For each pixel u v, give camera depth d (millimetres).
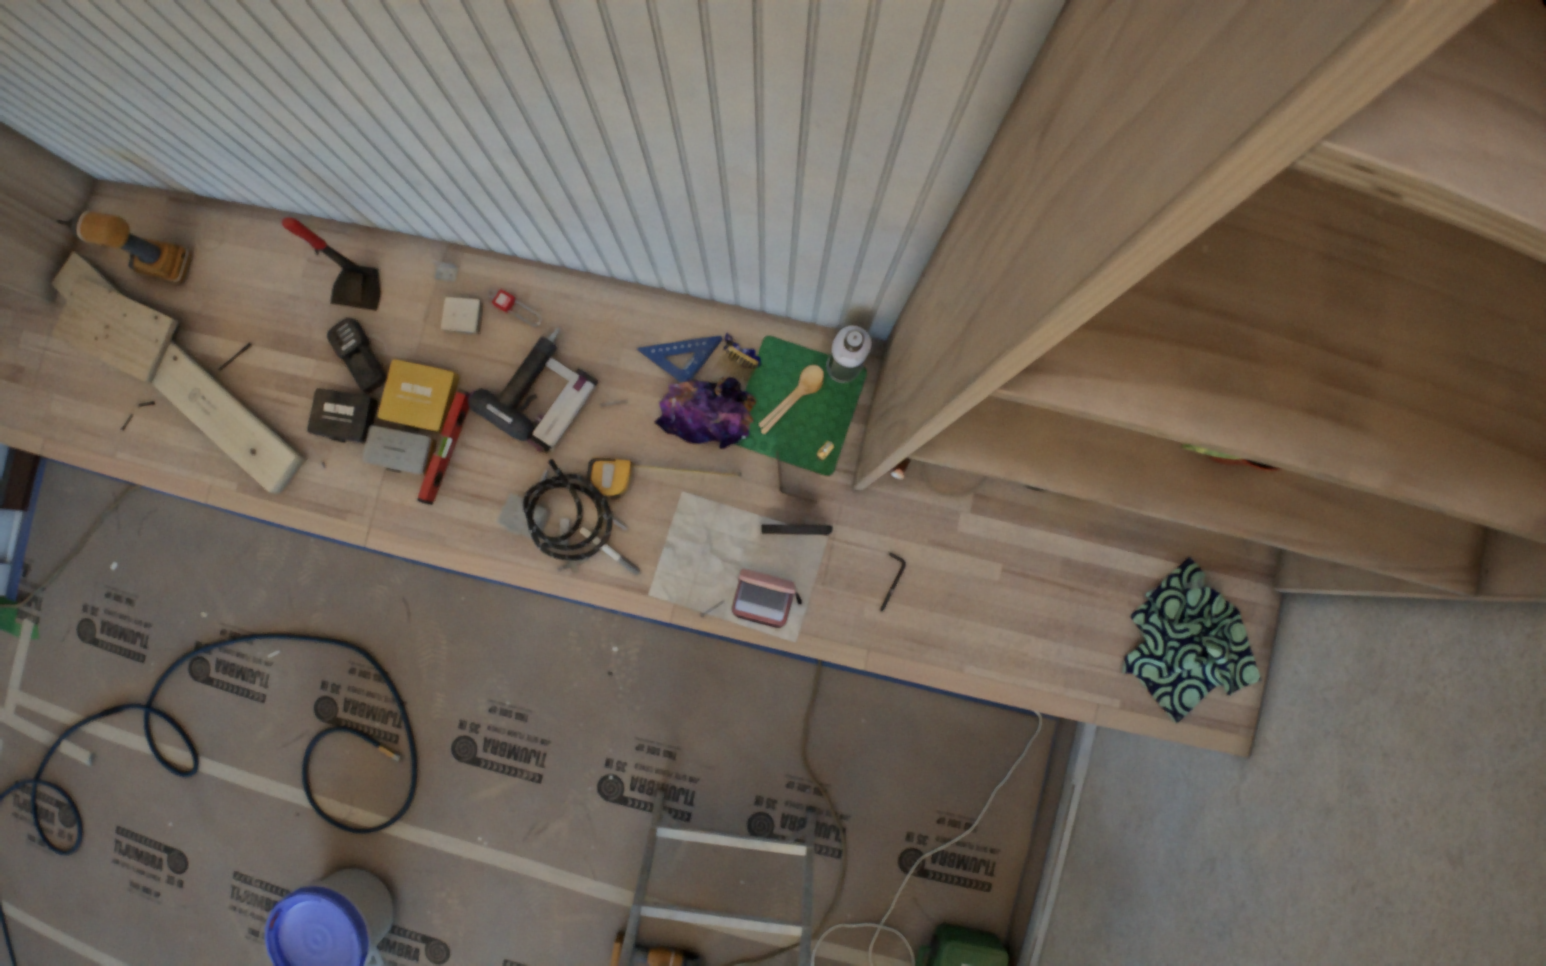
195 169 1425
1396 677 1144
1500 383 626
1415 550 999
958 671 1490
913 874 2343
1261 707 1475
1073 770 2224
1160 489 1010
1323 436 625
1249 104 254
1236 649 1483
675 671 2400
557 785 2378
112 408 1554
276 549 2446
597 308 1554
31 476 2460
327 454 1539
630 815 2368
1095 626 1493
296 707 2406
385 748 2377
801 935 1807
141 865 2371
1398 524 1002
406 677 2409
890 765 2369
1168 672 1464
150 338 1506
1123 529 1506
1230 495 1008
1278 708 1422
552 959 2336
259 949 2346
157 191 1591
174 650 2425
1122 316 635
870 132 840
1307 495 1007
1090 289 399
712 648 2404
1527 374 626
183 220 1584
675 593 1507
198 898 2361
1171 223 315
